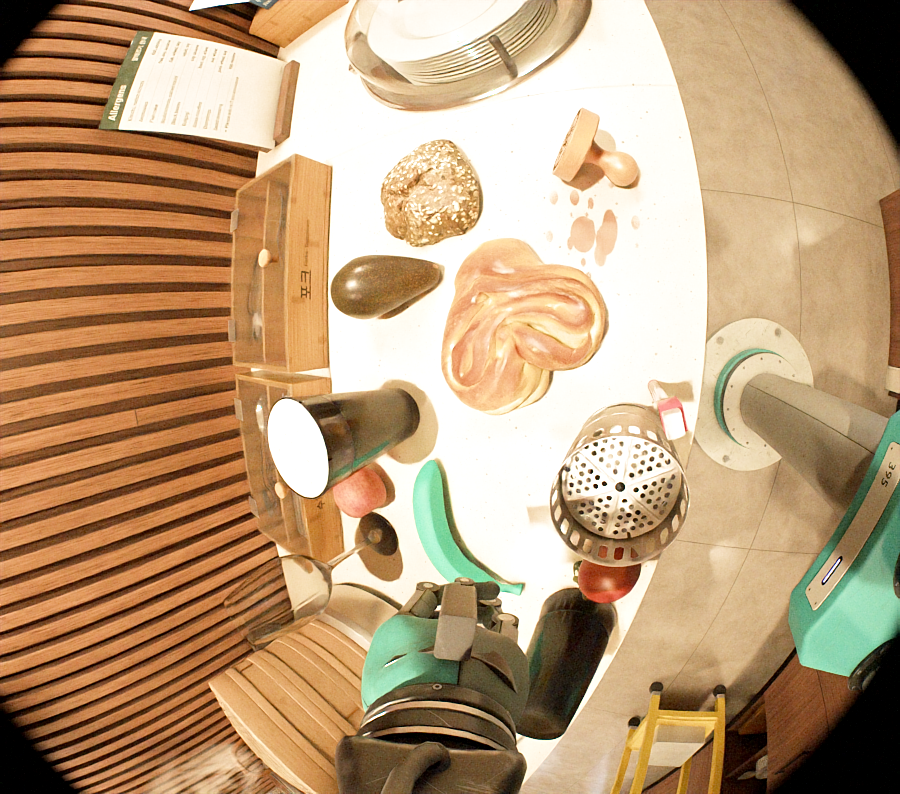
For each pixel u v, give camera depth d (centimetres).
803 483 64.3
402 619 13.6
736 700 70.0
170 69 26.6
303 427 25.2
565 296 23.7
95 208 28.2
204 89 32.2
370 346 39.8
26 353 23.3
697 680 84.7
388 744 5.9
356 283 31.1
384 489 39.9
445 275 33.1
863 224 36.5
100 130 24.2
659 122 18.9
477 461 34.4
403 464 39.9
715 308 79.1
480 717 7.6
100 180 28.2
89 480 32.3
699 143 68.6
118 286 35.3
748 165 60.6
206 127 34.8
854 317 47.2
